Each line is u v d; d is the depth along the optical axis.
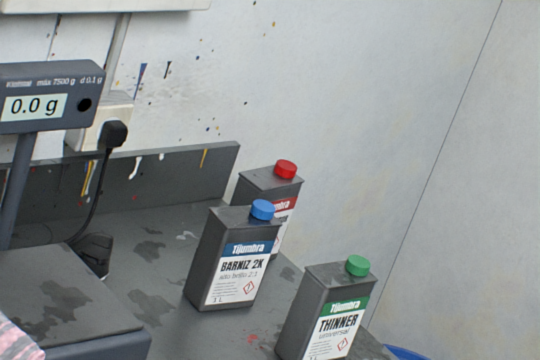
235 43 2.601
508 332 3.113
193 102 2.618
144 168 2.602
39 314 2.132
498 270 3.117
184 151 2.644
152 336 2.318
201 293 2.405
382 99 2.967
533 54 2.993
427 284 3.271
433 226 3.241
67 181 2.498
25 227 2.484
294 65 2.736
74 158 2.492
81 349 2.112
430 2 2.889
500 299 3.120
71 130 2.443
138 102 2.530
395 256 3.327
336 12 2.727
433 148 3.181
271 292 2.544
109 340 2.150
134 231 2.582
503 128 3.069
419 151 3.154
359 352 2.463
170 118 2.603
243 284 2.433
